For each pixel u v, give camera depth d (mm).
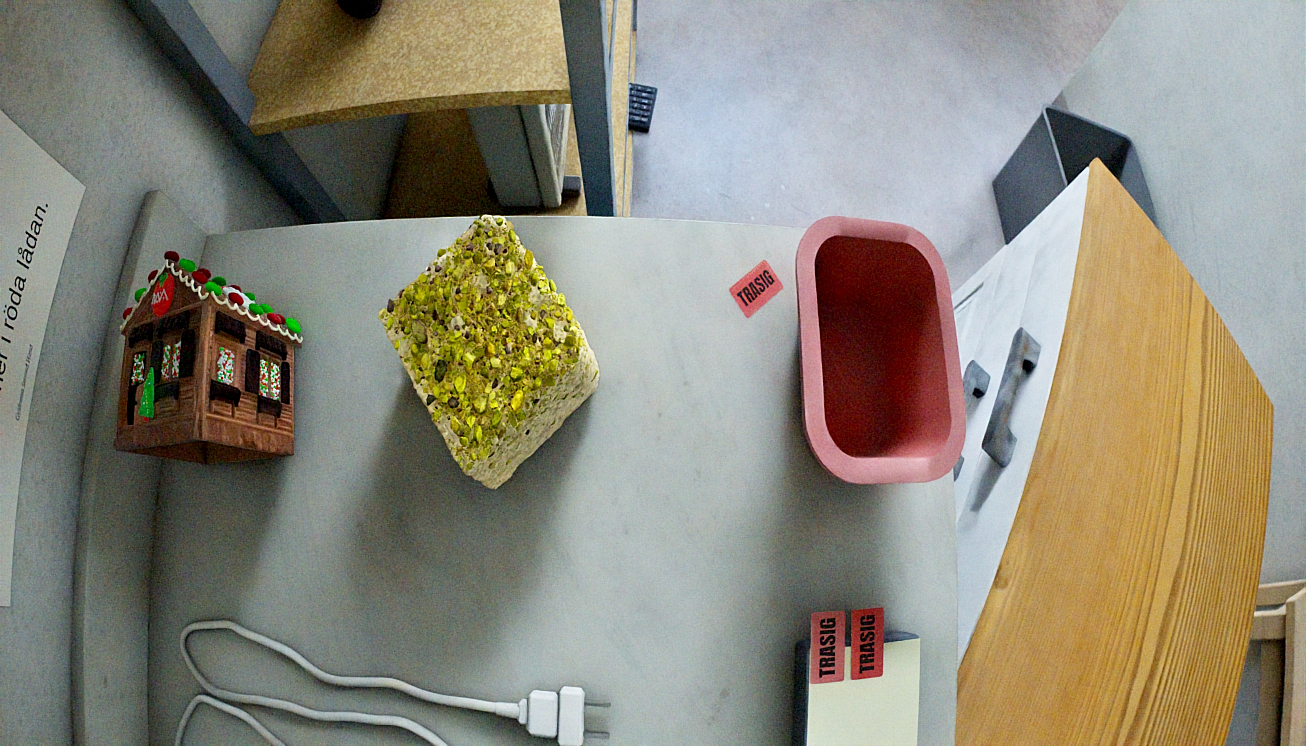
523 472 368
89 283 290
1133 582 440
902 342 360
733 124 1513
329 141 682
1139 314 527
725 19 1628
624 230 415
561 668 335
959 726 415
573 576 351
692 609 345
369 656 333
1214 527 448
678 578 350
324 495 362
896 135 1518
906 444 340
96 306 300
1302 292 574
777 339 392
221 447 360
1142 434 485
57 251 250
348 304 400
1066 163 1338
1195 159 916
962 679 431
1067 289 563
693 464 370
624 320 396
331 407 379
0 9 150
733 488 365
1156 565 442
